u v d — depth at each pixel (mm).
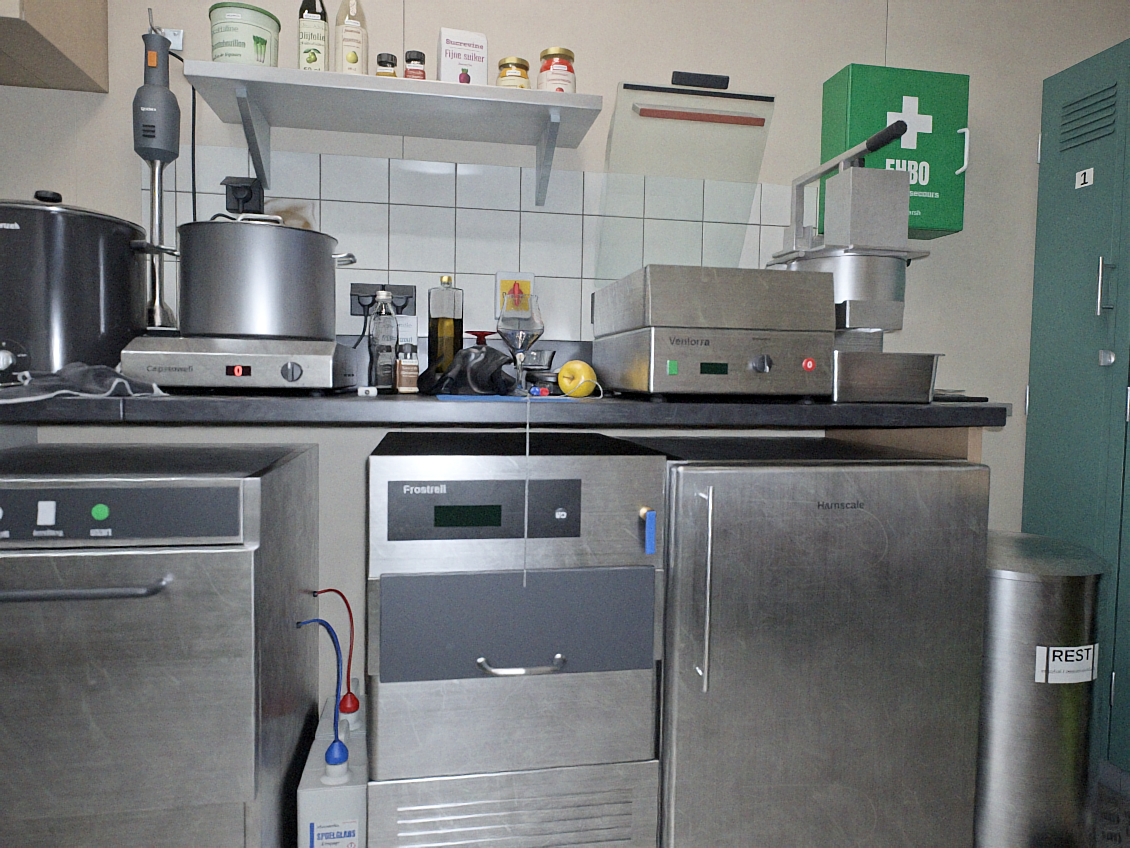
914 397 1472
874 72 1778
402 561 1213
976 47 1972
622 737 1296
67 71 1491
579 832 1287
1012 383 2045
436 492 1214
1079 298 1872
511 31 1757
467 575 1219
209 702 1105
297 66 1678
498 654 1235
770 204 1890
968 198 1991
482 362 1548
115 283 1337
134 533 1099
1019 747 1462
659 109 1471
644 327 1305
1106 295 1797
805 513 1291
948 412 1345
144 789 1095
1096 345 1823
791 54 1882
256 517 1131
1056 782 1456
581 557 1266
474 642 1227
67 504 1081
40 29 1324
